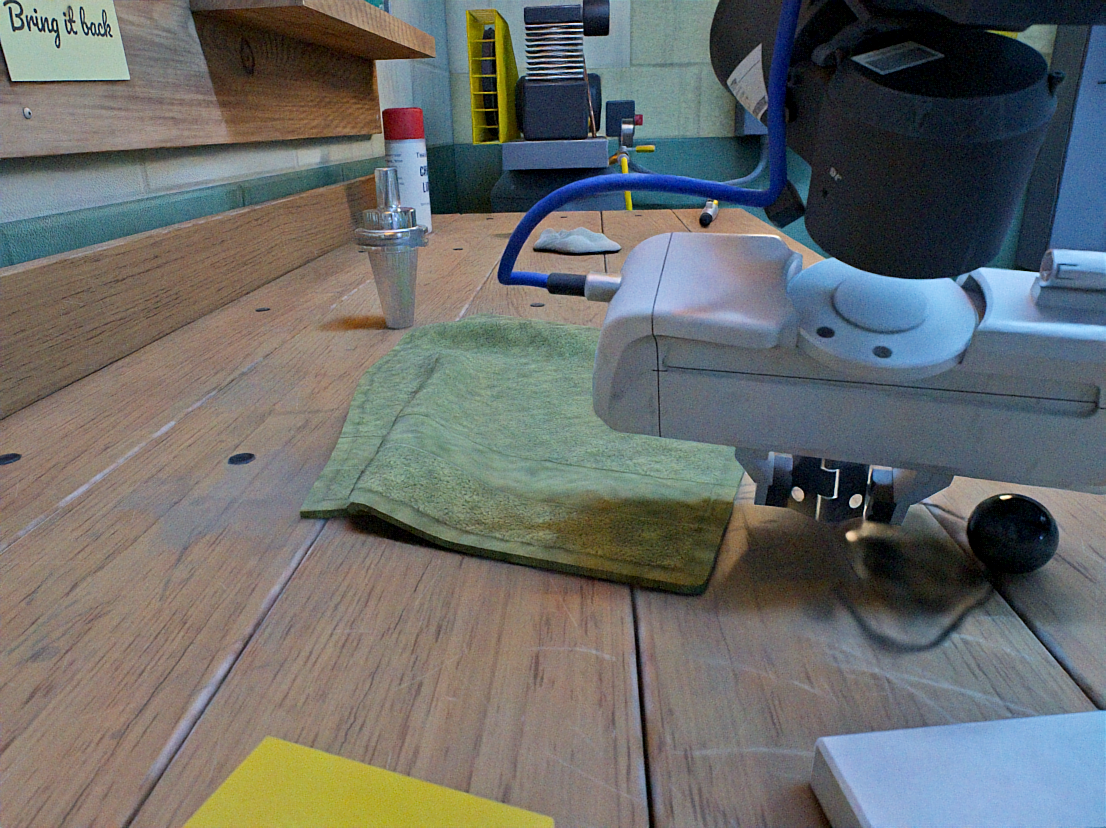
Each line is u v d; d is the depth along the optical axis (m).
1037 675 0.248
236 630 0.283
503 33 1.765
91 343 0.592
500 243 1.168
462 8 2.242
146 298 0.666
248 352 0.637
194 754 0.227
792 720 0.233
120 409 0.515
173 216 0.782
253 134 0.923
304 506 0.363
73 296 0.571
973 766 0.190
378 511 0.340
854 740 0.199
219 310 0.791
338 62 1.233
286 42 1.022
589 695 0.246
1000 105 0.190
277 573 0.319
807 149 0.240
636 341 0.275
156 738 0.233
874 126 0.202
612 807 0.205
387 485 0.353
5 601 0.304
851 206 0.219
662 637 0.273
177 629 0.284
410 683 0.254
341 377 0.566
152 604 0.300
